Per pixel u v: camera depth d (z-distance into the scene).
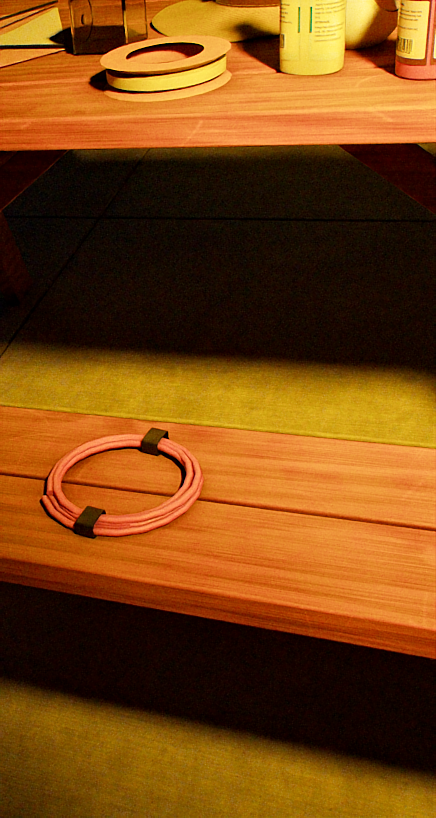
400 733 1.155
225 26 1.241
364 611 0.770
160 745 1.193
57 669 1.321
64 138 1.046
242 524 0.880
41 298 2.314
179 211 2.618
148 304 2.188
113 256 2.437
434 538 0.827
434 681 1.210
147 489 0.946
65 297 2.282
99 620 1.386
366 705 1.196
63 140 1.048
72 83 1.149
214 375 1.892
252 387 1.836
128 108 1.027
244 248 2.359
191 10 1.356
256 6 1.235
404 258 2.186
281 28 1.024
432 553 0.813
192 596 0.827
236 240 2.405
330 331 1.966
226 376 1.882
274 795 1.112
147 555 0.864
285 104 0.956
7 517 0.940
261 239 2.388
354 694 1.212
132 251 2.445
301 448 0.961
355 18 1.044
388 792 1.093
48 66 1.238
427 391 1.737
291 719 1.195
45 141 1.057
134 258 2.408
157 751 1.186
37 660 1.340
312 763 1.139
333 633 0.789
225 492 0.922
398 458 0.925
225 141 0.980
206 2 1.349
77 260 2.450
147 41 1.132
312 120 0.935
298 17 1.002
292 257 2.277
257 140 0.967
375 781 1.107
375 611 0.768
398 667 1.237
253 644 1.305
